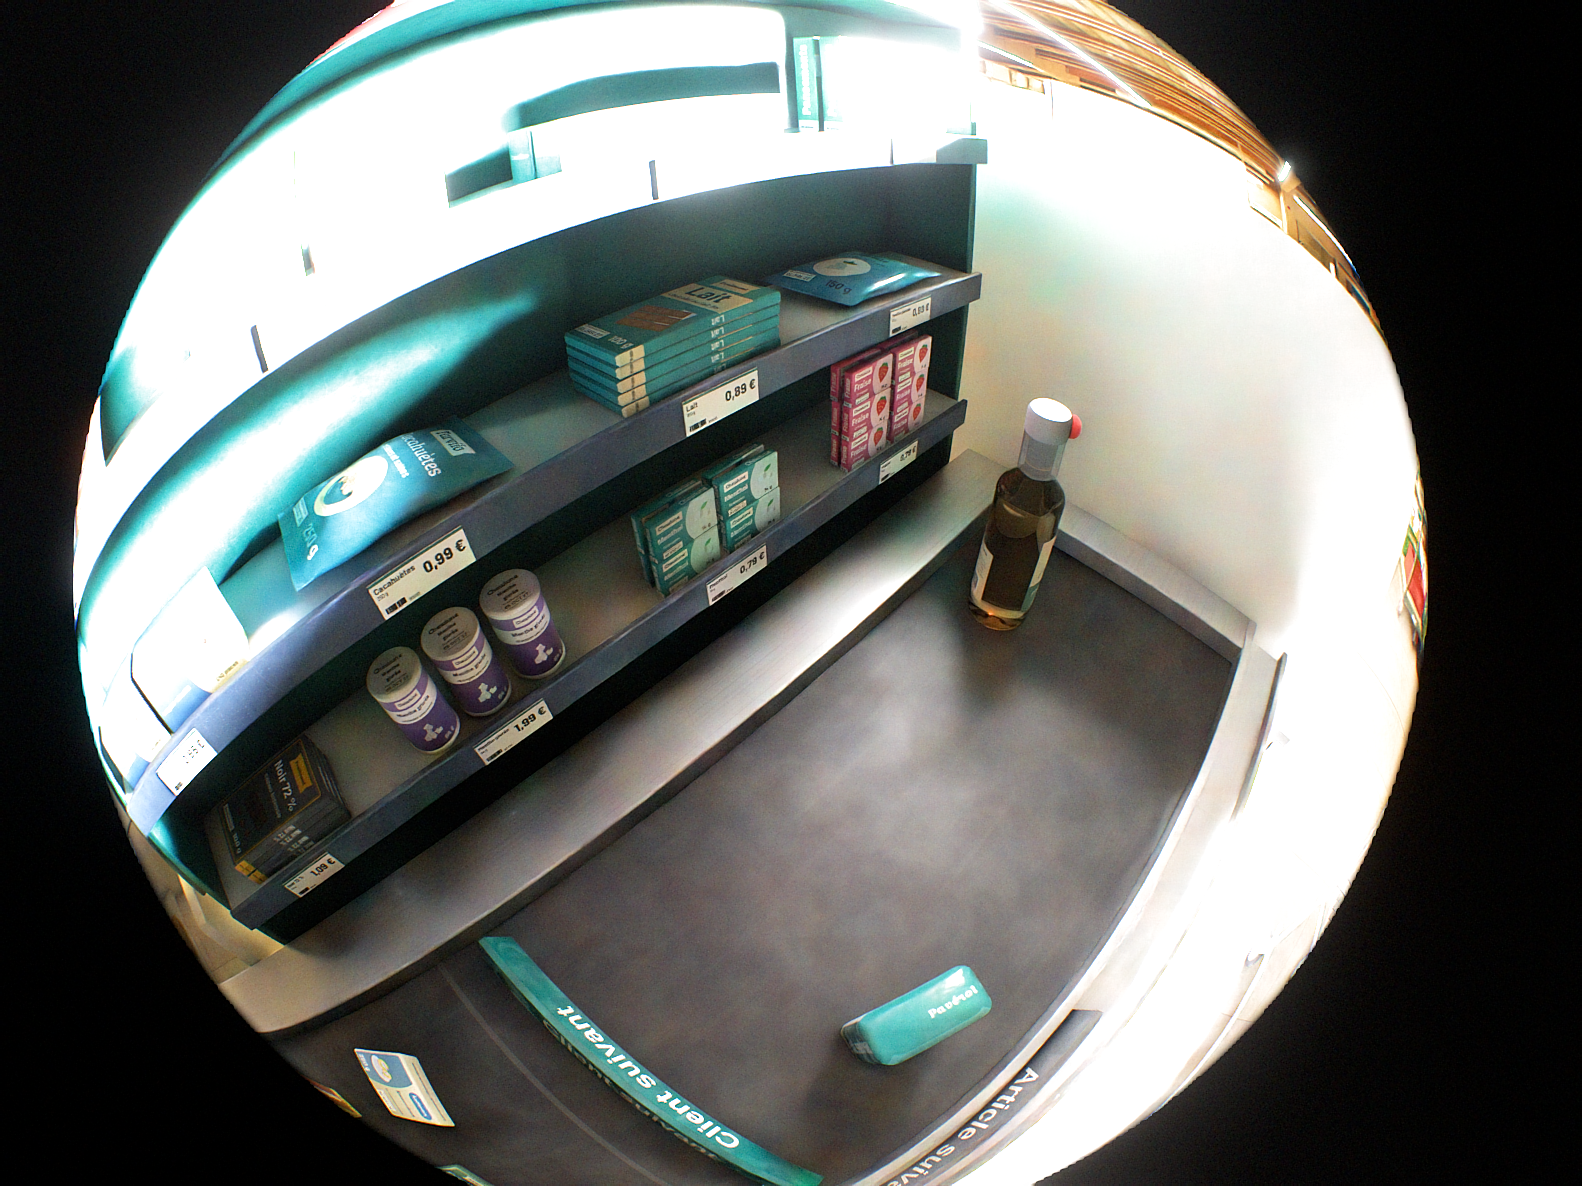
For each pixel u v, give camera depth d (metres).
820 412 0.801
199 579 0.262
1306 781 1.196
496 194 0.272
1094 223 0.596
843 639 0.687
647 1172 0.287
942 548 0.774
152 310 0.177
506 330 0.466
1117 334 0.671
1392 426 0.294
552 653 0.519
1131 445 0.745
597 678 0.550
